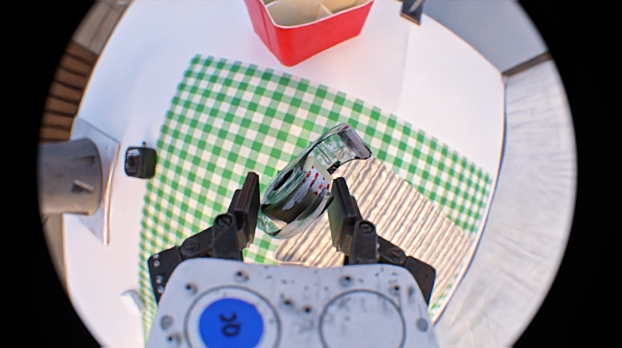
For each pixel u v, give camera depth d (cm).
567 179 16.4
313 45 30.6
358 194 34.6
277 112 34.5
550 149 21.2
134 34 33.3
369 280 6.1
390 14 34.9
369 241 8.7
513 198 28.8
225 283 5.4
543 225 19.1
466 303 30.0
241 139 34.4
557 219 16.6
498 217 31.9
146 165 30.8
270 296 5.2
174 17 33.6
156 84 33.9
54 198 19.8
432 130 35.3
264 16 22.4
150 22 33.4
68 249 33.1
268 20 22.4
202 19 33.9
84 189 27.2
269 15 21.1
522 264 21.0
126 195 33.9
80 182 26.0
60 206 21.6
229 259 7.1
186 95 34.0
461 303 31.4
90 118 33.2
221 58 34.1
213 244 7.6
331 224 12.7
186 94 34.0
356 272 6.5
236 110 34.4
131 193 33.9
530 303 16.0
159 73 33.8
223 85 34.2
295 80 34.5
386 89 35.0
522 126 29.8
